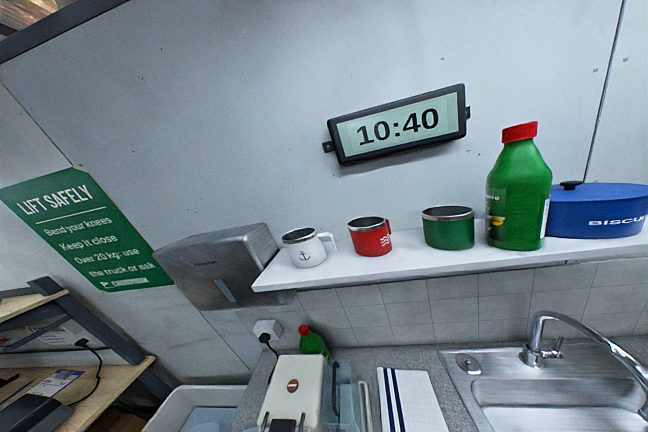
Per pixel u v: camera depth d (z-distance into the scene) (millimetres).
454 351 612
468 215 301
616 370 484
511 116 360
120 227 574
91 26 364
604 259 468
